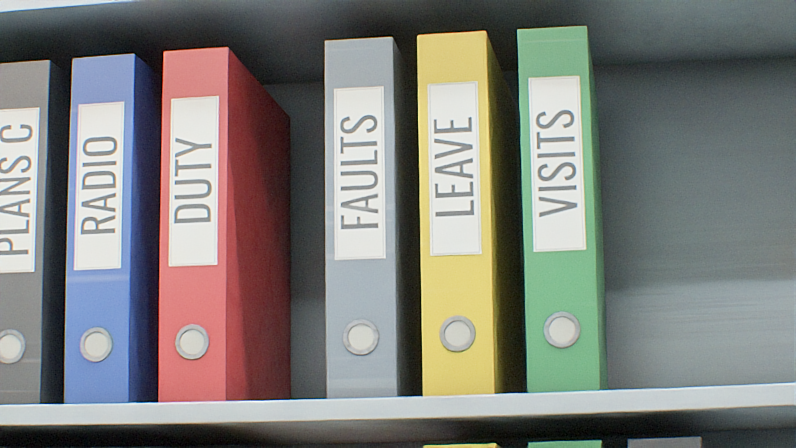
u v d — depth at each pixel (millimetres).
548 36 1446
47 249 1492
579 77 1435
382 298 1425
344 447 1668
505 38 1608
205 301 1448
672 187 1668
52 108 1519
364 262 1433
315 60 1671
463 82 1450
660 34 1599
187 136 1480
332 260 1437
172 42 1604
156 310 1532
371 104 1459
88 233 1477
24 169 1499
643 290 1652
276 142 1664
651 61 1687
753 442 1606
